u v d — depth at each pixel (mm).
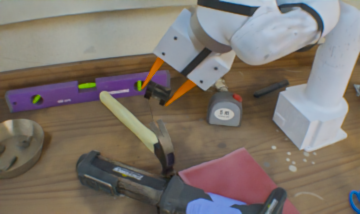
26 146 543
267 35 315
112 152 553
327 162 548
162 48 433
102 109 657
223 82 669
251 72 816
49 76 678
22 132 570
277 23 314
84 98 669
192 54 420
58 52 670
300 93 604
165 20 693
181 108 671
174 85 746
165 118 641
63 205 450
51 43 651
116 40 693
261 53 326
